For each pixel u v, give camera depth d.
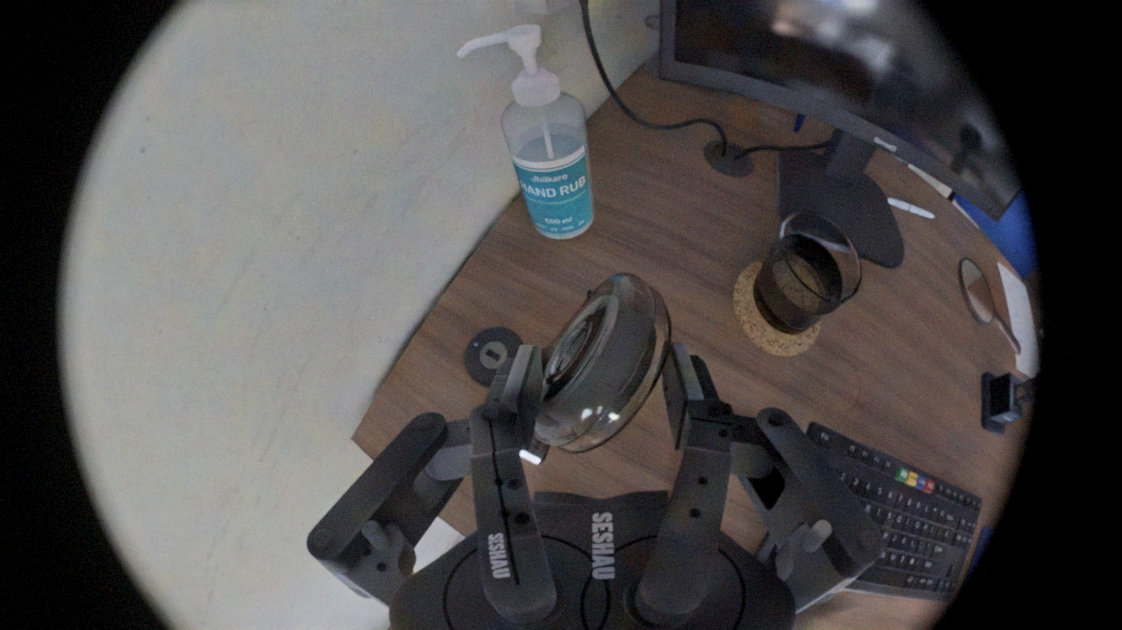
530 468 0.282
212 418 0.170
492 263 0.361
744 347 0.291
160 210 0.096
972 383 0.204
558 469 0.279
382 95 0.197
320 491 0.313
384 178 0.242
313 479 0.298
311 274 0.222
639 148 0.396
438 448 0.097
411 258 0.314
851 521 0.050
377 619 0.622
